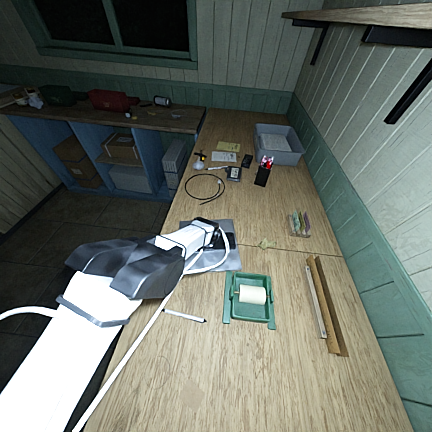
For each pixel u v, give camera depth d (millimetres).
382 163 510
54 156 1679
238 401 373
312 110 1009
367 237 533
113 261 208
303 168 971
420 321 369
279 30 1125
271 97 1417
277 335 454
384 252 466
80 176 1766
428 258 373
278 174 921
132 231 1626
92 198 1872
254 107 1487
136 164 1557
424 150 406
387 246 460
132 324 452
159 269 192
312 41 1124
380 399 387
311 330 466
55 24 1849
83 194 1904
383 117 526
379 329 462
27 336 1085
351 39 725
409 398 378
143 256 236
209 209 730
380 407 379
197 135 1270
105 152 1577
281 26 1110
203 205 743
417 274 389
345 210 642
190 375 395
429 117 402
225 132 1210
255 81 1347
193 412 359
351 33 729
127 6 1715
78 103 1403
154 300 492
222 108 1520
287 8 1051
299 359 425
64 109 1312
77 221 1667
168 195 1881
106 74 1410
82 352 150
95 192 1875
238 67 1291
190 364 407
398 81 490
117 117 1271
